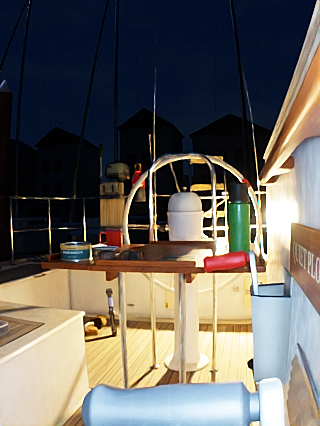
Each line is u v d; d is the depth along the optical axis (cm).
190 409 15.8
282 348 65.9
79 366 153.4
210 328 256.9
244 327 253.2
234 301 276.2
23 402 106.6
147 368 188.8
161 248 167.8
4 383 98.5
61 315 153.6
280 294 78.6
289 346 64.7
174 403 16.2
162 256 138.8
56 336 136.3
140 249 165.4
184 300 119.9
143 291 294.3
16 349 108.5
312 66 19.1
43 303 265.6
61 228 354.3
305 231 48.6
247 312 273.4
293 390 47.9
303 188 54.0
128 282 297.6
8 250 660.8
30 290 249.5
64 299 300.1
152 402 16.7
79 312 159.7
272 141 105.2
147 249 164.8
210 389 16.6
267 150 123.1
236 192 119.1
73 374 146.7
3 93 658.3
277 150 45.2
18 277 242.6
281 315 66.4
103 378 174.5
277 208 98.2
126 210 226.9
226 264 74.0
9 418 96.7
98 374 179.5
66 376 140.2
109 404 17.2
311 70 19.5
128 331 255.7
